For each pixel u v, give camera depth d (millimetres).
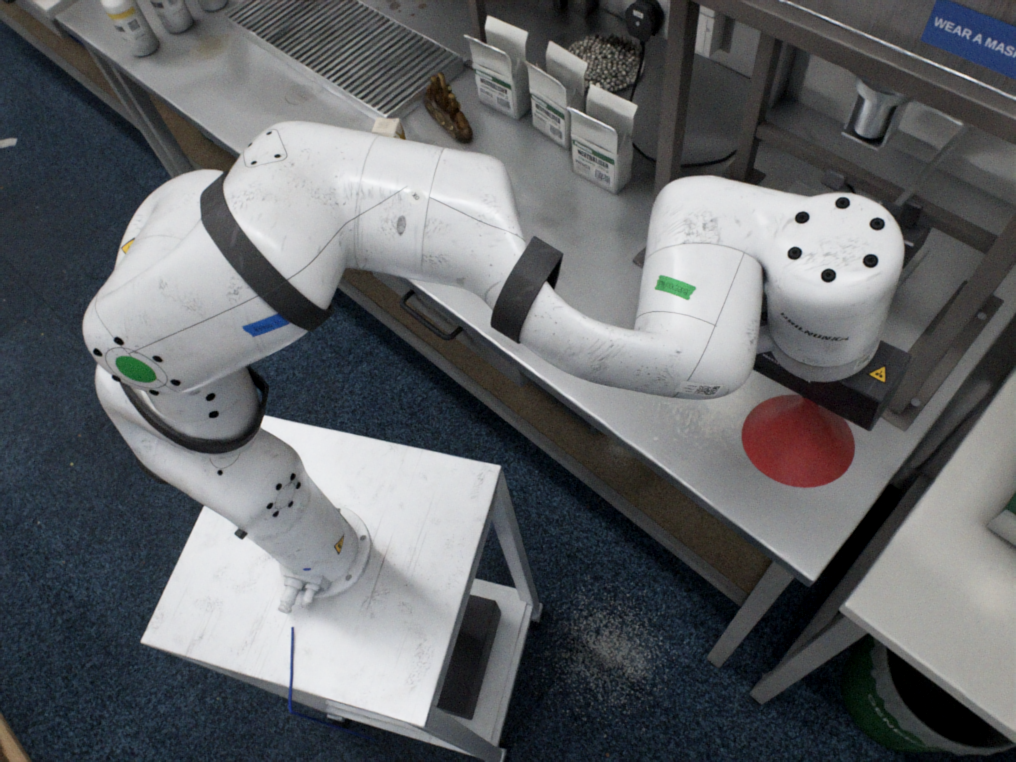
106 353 474
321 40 1472
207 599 1000
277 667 948
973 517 934
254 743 1749
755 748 1639
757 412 732
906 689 1658
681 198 465
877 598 900
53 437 2208
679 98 887
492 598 1633
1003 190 1155
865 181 1051
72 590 1974
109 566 1996
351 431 2116
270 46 1482
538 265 433
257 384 717
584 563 1872
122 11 1466
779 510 964
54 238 2598
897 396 979
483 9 1327
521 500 1967
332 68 1431
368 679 930
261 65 1498
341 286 2115
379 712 910
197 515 2041
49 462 2169
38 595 1977
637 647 1765
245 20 1526
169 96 1482
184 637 978
